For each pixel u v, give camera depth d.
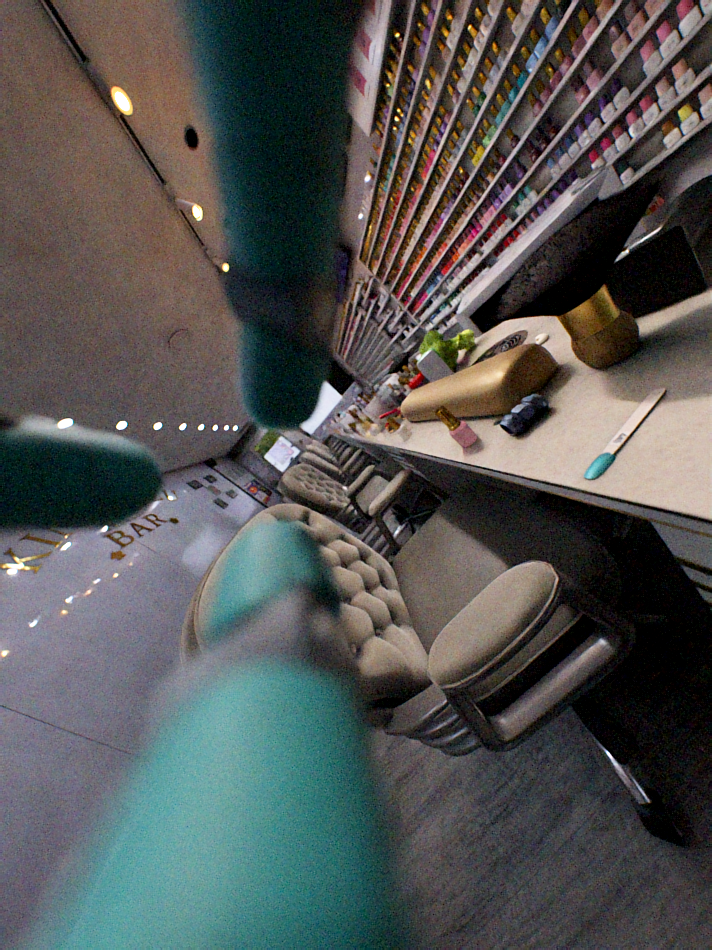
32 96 0.629
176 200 1.071
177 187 1.081
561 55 0.675
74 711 1.077
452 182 1.146
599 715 0.317
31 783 0.862
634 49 0.615
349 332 3.598
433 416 0.497
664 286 0.204
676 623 0.476
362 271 2.267
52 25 0.581
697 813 0.340
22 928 0.664
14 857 0.737
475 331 0.872
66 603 1.381
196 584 2.145
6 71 0.576
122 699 1.223
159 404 2.120
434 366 0.560
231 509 3.671
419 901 0.492
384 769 0.727
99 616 1.446
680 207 0.224
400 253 1.727
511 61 0.755
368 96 1.053
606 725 0.308
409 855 0.553
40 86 0.629
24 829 0.784
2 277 0.821
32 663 1.104
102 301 1.158
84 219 0.898
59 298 1.004
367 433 1.056
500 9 0.672
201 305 1.730
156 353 1.688
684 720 0.399
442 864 0.504
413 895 0.504
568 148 0.812
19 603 1.237
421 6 0.766
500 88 0.830
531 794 0.478
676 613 0.485
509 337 0.483
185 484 3.331
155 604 1.747
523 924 0.386
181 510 2.828
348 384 5.554
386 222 1.593
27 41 0.570
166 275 1.345
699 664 0.423
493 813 0.499
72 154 0.761
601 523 0.710
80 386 1.366
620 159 0.780
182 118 0.921
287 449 5.633
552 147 0.863
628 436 0.165
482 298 0.789
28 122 0.653
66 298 1.025
